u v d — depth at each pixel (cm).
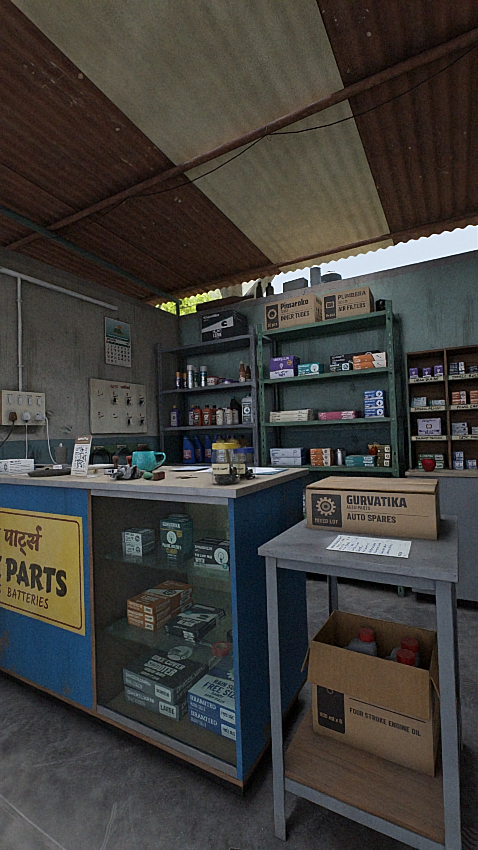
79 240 280.5
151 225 262.8
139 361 321.4
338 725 107.7
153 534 139.5
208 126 183.0
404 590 239.3
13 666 156.9
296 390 311.0
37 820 104.6
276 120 176.6
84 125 181.3
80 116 176.9
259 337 286.9
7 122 179.0
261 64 153.6
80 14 134.1
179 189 227.8
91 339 279.6
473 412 249.6
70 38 143.0
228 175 216.3
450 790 79.3
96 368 282.4
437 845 80.7
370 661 102.8
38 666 148.6
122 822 103.5
